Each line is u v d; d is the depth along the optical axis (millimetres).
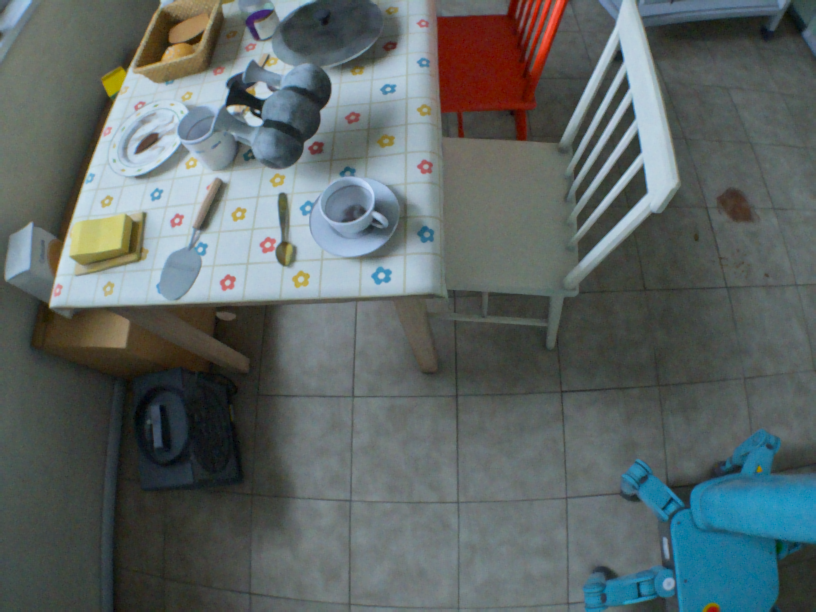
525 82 1144
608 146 1580
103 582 1167
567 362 1336
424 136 746
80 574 1085
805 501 545
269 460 1320
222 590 1190
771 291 1333
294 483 1290
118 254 725
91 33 1205
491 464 1259
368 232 694
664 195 559
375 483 1271
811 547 1036
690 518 911
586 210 1499
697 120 1593
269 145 665
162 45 912
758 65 1678
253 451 1334
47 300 947
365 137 764
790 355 1254
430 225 689
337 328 1443
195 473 1065
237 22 930
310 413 1358
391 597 1155
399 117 768
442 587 1153
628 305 1374
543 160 1054
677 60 1709
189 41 900
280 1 940
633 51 651
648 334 1336
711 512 837
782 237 1392
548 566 1143
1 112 902
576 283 906
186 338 1069
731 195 1466
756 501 679
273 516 1260
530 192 1027
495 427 1294
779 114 1577
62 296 719
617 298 1385
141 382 1124
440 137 767
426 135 747
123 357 1099
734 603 822
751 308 1323
